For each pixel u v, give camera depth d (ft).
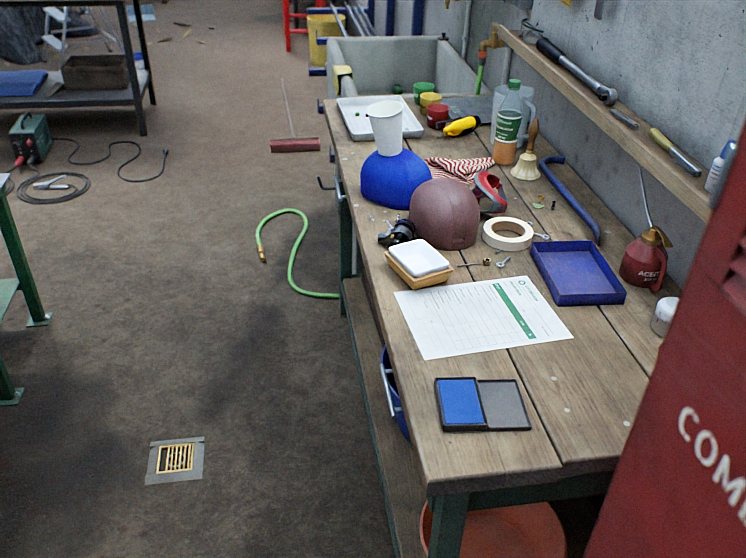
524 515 5.462
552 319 4.253
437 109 6.843
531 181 5.861
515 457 3.332
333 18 17.442
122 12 12.058
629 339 4.115
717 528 2.056
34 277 9.371
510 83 5.742
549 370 3.863
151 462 6.773
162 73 16.626
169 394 7.588
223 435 7.116
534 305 4.369
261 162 12.619
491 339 4.073
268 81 16.367
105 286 9.245
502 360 3.923
